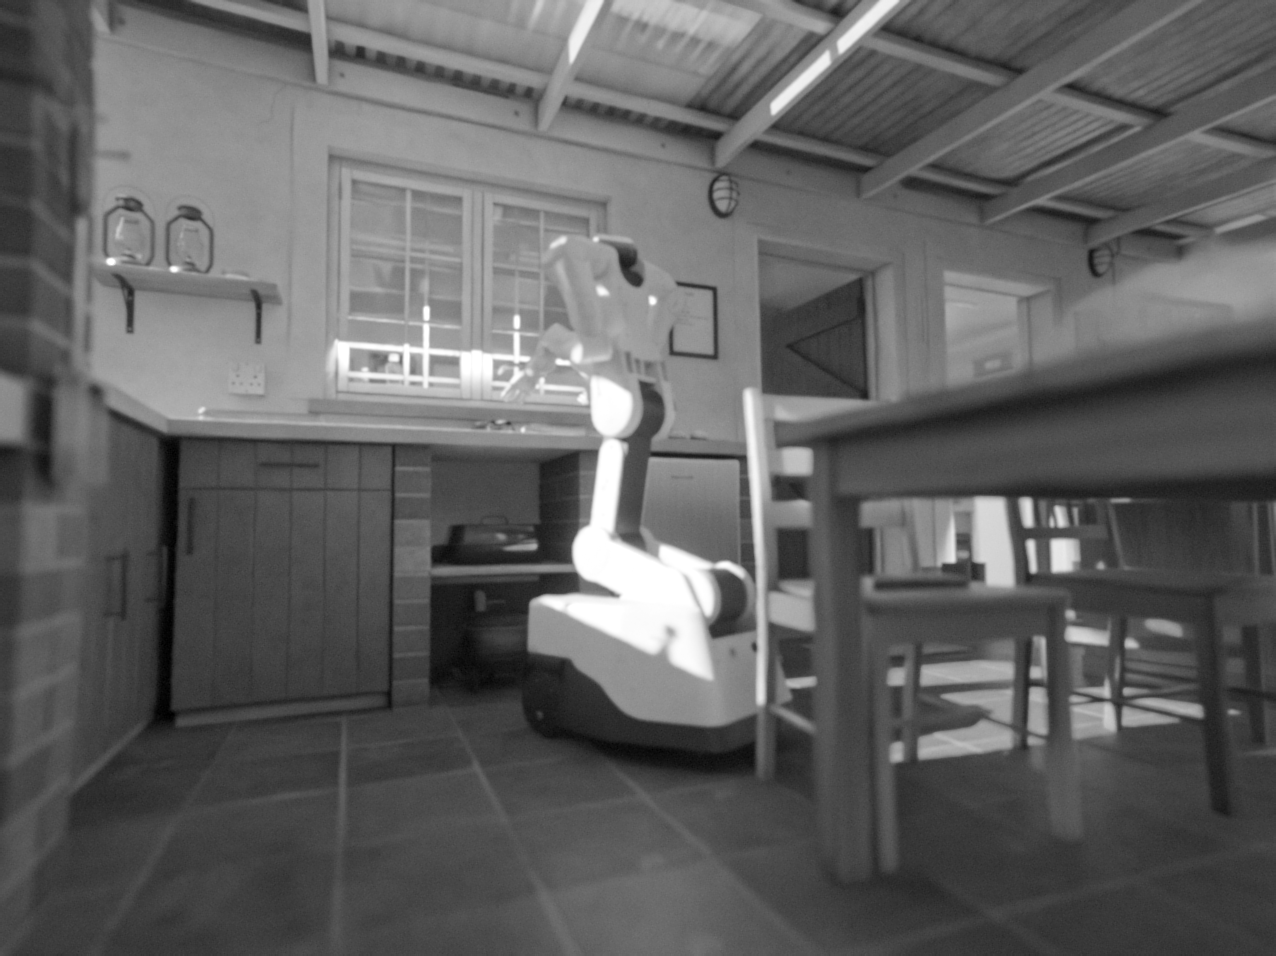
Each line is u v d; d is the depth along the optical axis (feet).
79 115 3.407
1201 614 4.582
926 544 12.232
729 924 3.240
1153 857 3.917
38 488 3.235
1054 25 8.392
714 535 8.309
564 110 10.167
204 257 8.338
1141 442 2.253
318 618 6.904
